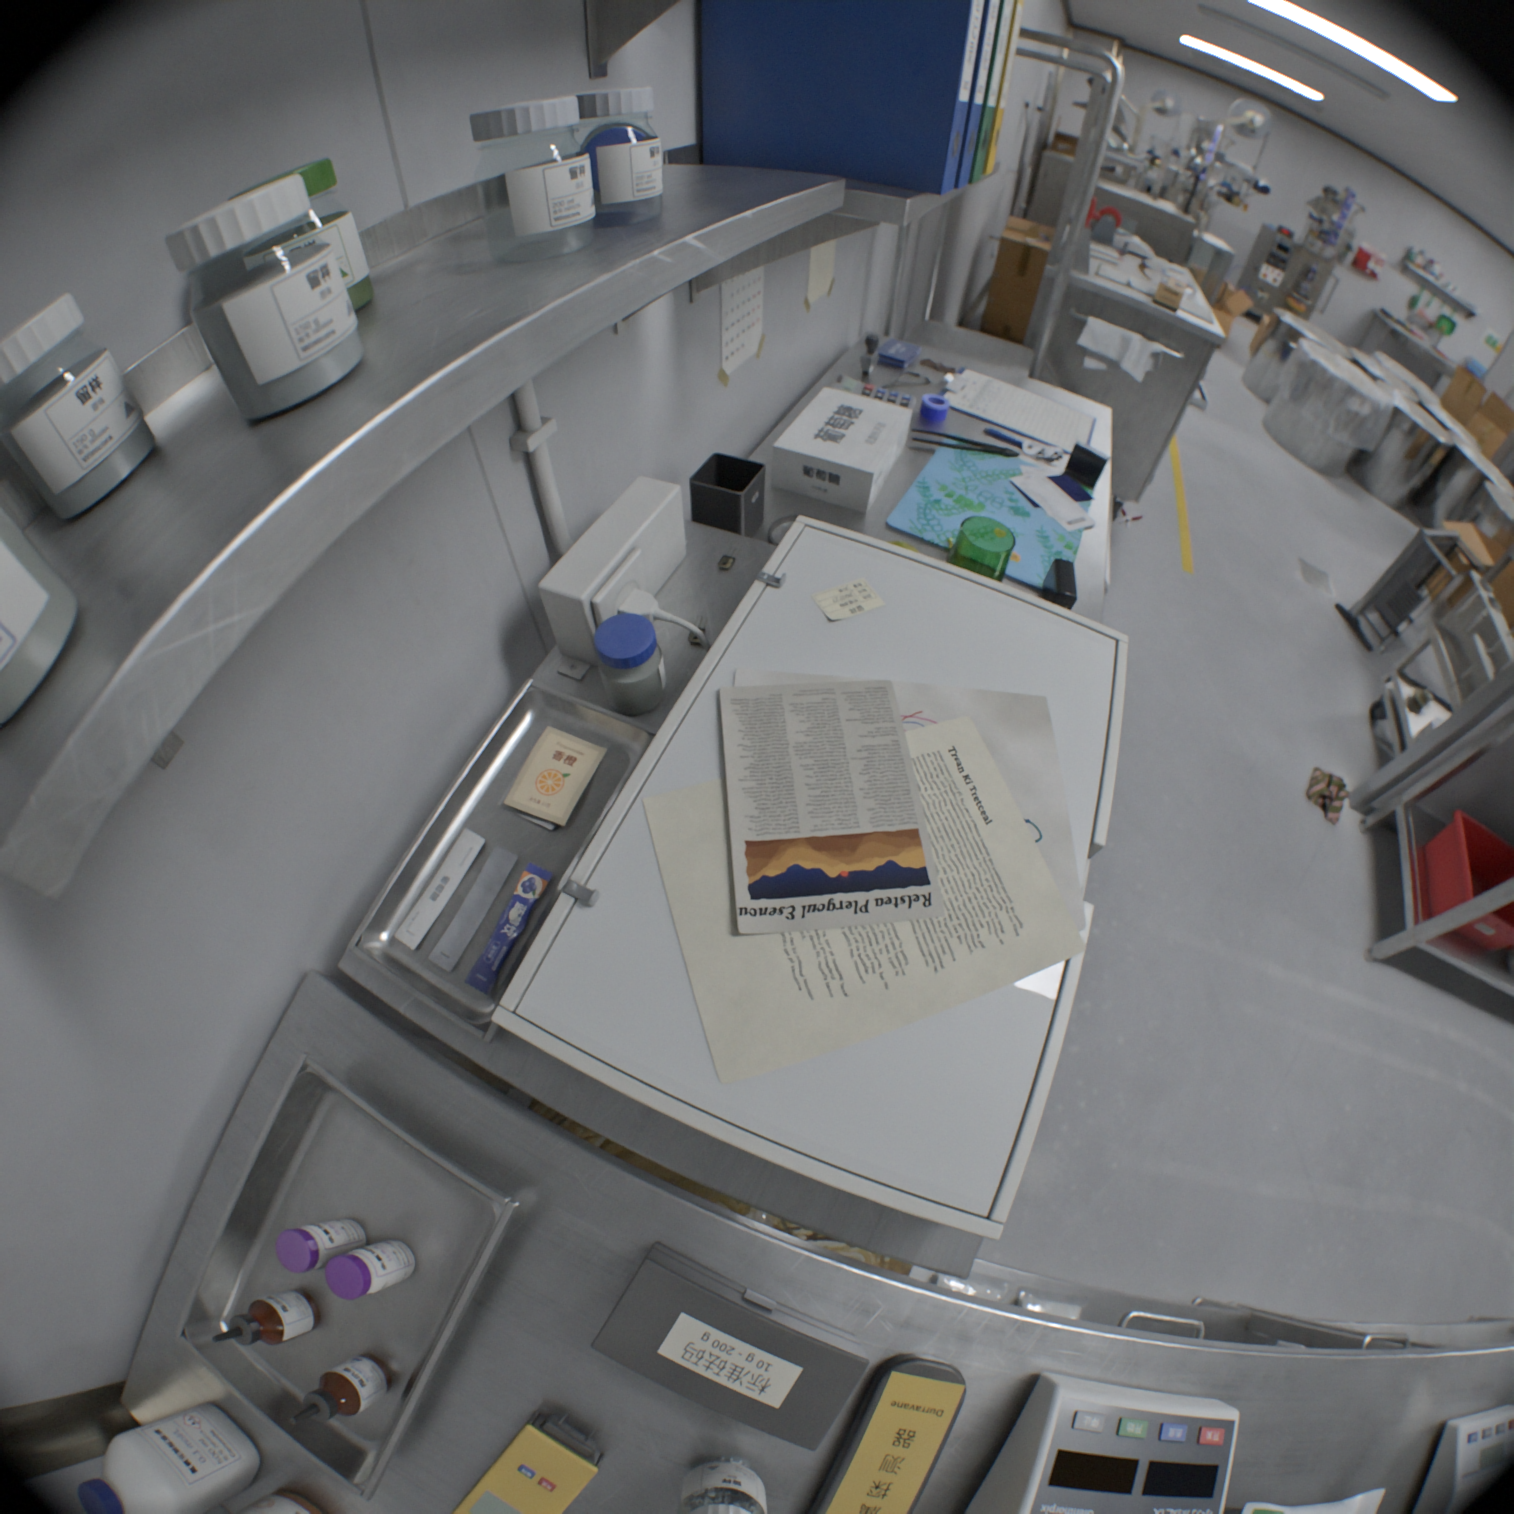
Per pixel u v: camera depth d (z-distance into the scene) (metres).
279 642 0.375
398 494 0.426
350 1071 0.442
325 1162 0.398
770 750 0.497
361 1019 0.465
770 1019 0.399
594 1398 0.329
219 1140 0.414
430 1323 0.344
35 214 0.092
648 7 0.269
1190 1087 1.159
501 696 0.682
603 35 0.297
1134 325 1.468
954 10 0.293
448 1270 0.368
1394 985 1.238
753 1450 0.312
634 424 0.696
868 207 0.463
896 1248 0.396
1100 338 1.511
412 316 0.227
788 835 0.462
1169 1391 0.311
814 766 0.490
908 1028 0.397
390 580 0.458
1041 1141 1.123
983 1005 0.405
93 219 0.121
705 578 0.715
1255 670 1.779
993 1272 0.843
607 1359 0.347
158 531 0.152
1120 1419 0.276
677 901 0.437
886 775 0.488
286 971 0.476
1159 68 2.926
